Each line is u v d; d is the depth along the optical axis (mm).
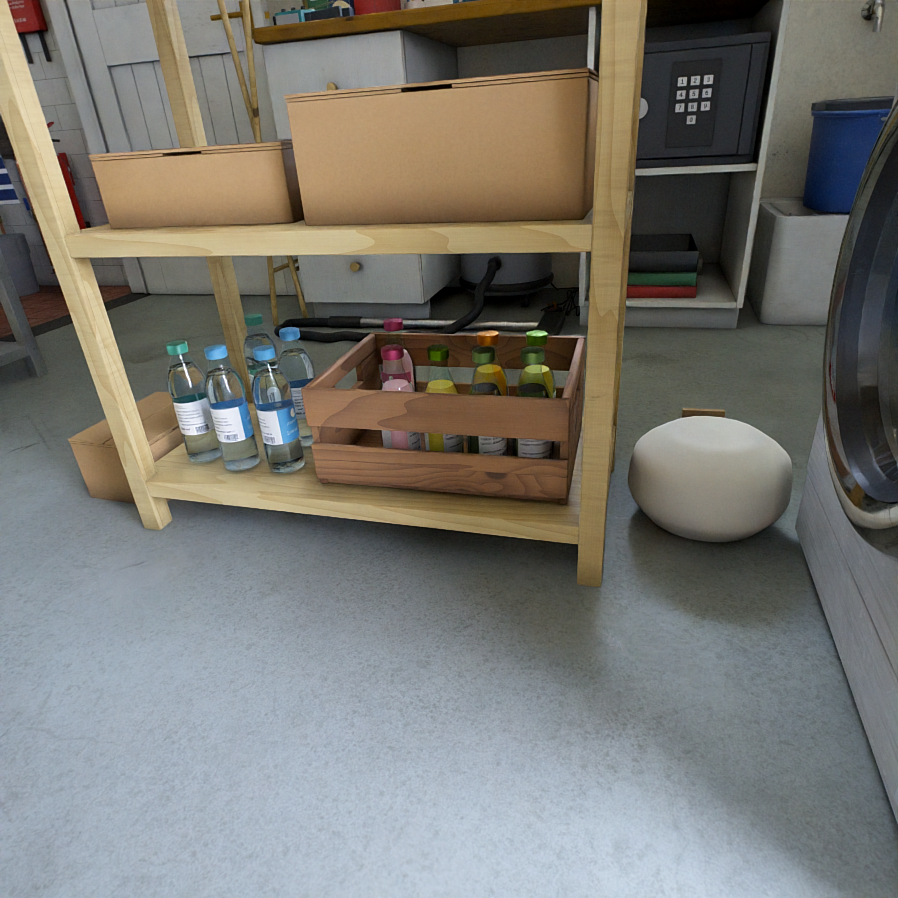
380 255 2078
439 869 573
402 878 568
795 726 684
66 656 845
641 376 1630
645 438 1027
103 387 988
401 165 746
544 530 887
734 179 2104
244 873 580
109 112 2534
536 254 2188
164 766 686
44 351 2171
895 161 598
